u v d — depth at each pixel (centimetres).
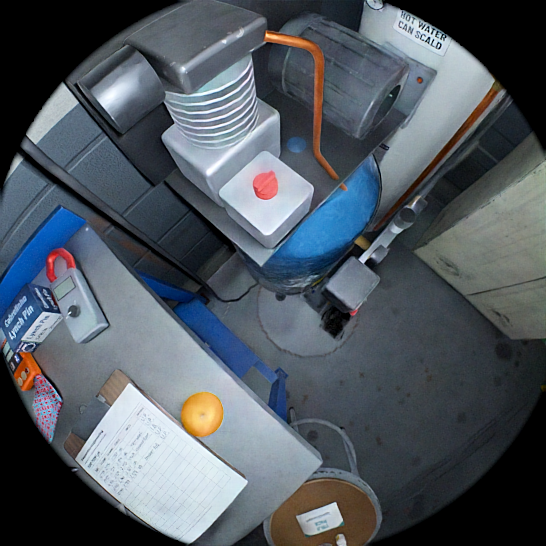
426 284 138.7
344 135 49.2
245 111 31.0
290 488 40.1
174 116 30.9
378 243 58.9
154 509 38.4
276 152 45.0
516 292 97.9
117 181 53.3
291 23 36.5
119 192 55.8
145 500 38.8
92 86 18.9
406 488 114.2
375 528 61.6
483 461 115.1
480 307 125.9
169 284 94.4
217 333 113.9
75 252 50.2
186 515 38.4
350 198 50.1
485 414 121.7
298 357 130.7
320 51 26.3
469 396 124.3
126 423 42.1
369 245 59.1
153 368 44.9
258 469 40.9
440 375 127.4
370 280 48.3
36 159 22.0
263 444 41.9
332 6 59.5
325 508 62.4
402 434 121.0
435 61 48.0
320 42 36.2
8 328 40.3
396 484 115.0
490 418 121.0
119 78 19.7
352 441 120.8
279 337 133.0
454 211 115.1
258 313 136.0
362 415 123.7
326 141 48.9
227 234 44.6
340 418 123.6
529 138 77.4
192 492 39.5
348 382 127.6
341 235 53.3
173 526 37.6
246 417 43.0
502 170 88.2
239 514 38.9
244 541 108.3
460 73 47.7
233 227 44.9
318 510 62.4
